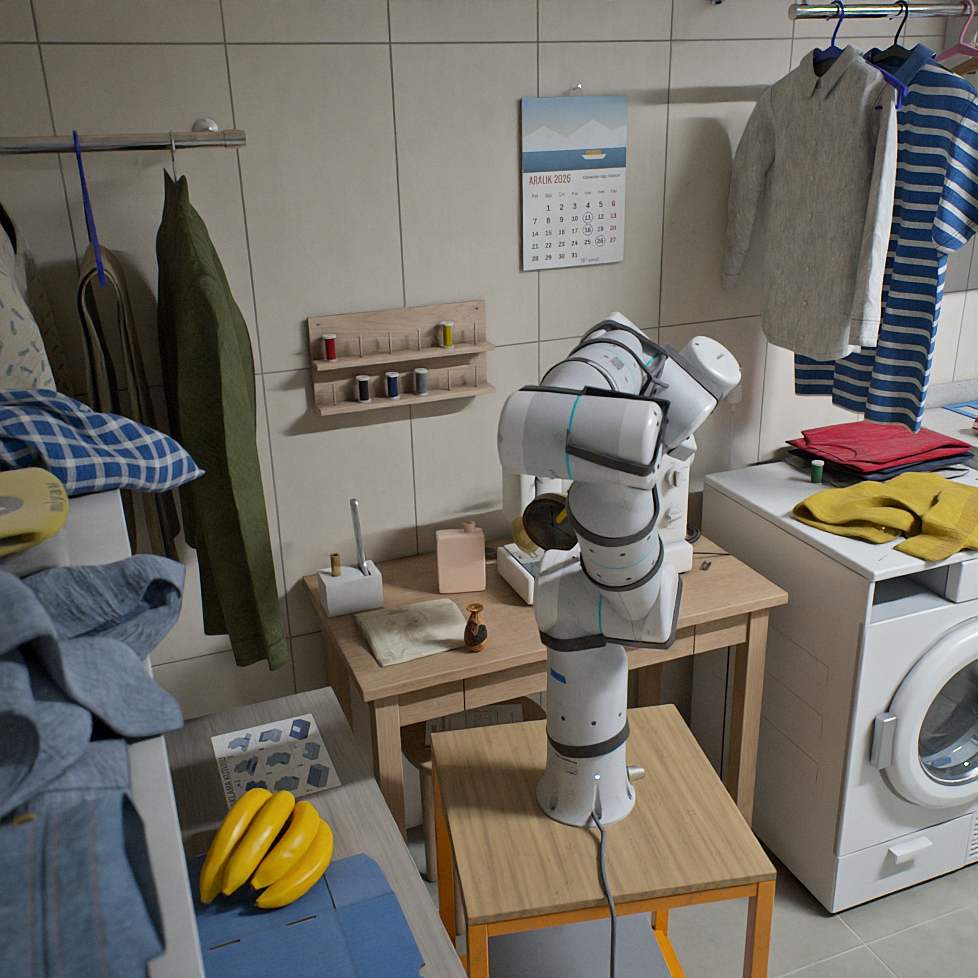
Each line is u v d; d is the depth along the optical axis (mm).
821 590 2110
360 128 1962
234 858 1260
